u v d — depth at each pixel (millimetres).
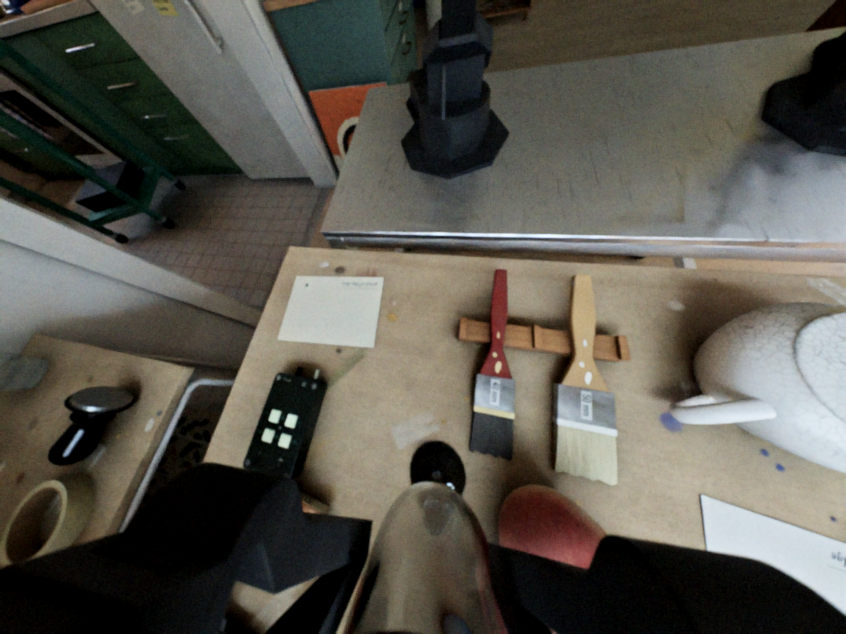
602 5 1831
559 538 156
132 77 1195
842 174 317
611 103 442
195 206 1754
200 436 554
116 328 588
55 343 435
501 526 184
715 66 432
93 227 1560
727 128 376
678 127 394
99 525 297
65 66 1203
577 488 216
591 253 383
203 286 781
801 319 176
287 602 221
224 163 1634
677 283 269
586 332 239
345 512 240
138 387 366
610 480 211
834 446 153
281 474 242
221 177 1839
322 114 1195
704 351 218
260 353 329
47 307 484
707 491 201
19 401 397
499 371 248
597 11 1811
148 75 1172
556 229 361
